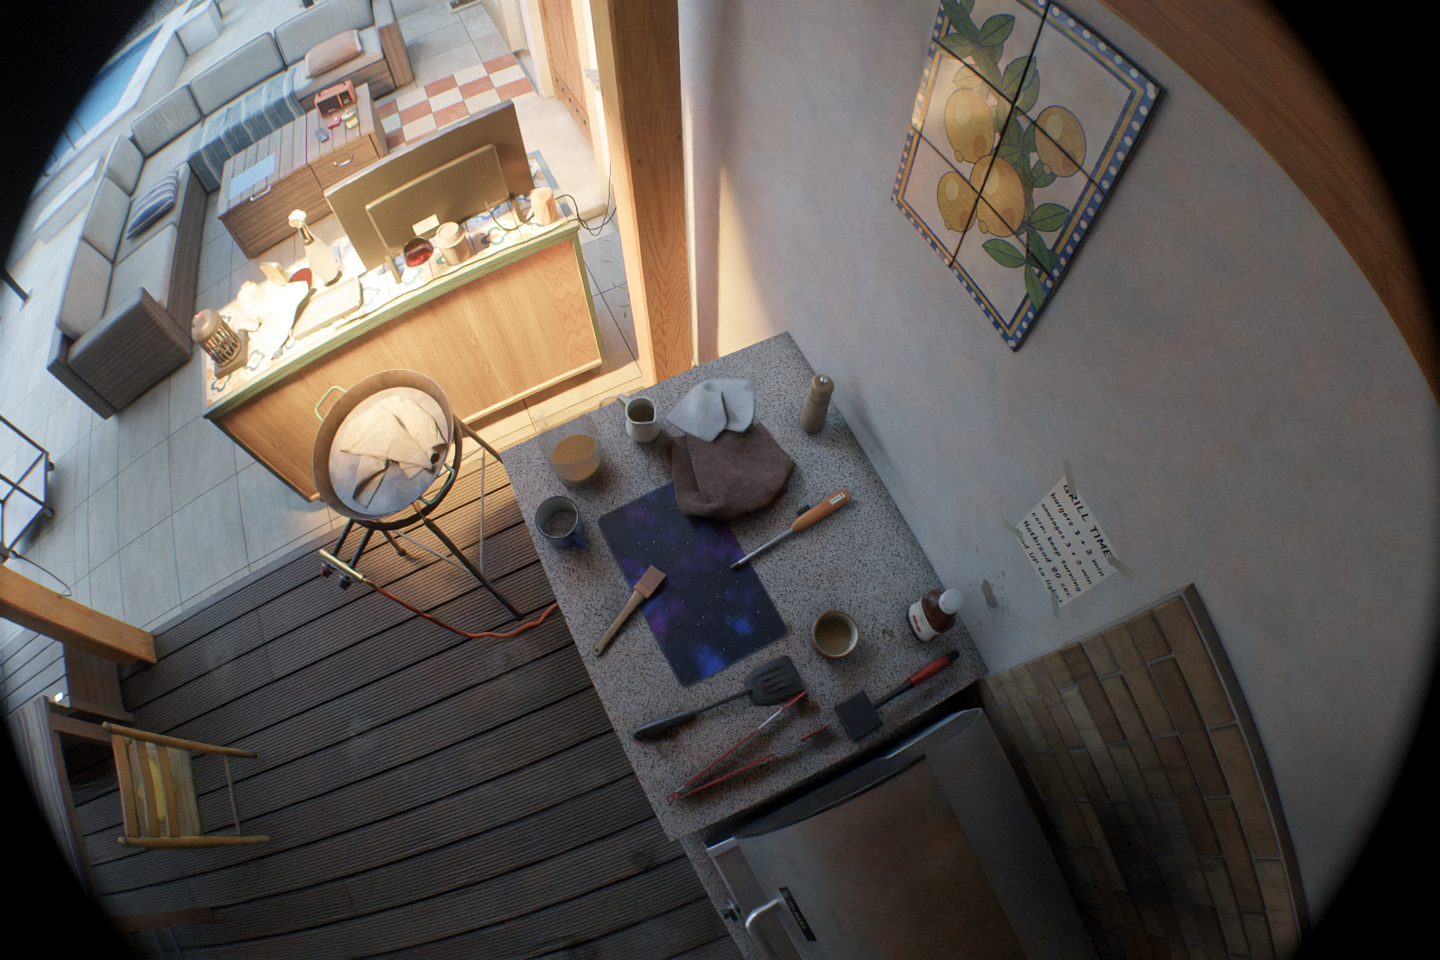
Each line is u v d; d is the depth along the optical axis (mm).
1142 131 455
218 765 1945
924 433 1166
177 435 2489
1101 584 827
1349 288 316
